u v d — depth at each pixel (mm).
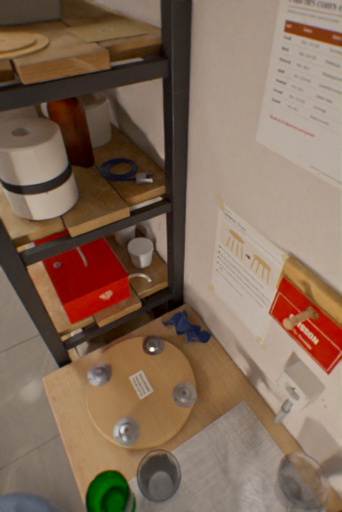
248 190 608
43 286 1078
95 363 939
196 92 630
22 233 698
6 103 498
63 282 955
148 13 666
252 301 747
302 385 635
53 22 669
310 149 455
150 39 584
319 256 519
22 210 709
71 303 917
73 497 1427
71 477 1478
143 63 574
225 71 541
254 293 726
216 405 881
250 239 660
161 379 903
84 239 746
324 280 529
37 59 498
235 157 604
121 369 923
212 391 907
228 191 664
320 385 635
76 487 1452
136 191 803
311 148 453
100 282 955
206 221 790
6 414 1665
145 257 1093
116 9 772
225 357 977
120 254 1179
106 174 845
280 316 625
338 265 492
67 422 853
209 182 712
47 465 1510
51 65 501
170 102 644
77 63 519
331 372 603
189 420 855
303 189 494
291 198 523
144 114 856
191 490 750
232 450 806
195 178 757
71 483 1462
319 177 460
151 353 955
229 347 962
